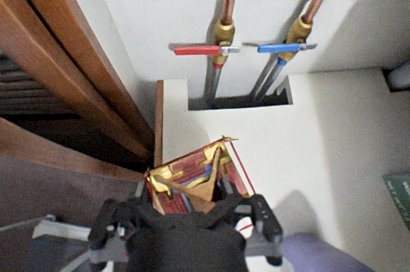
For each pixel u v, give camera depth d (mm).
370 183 429
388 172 438
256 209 165
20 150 187
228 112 553
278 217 414
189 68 562
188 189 225
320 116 527
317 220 402
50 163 234
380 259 363
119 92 444
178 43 474
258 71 580
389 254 367
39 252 792
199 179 253
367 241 377
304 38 375
